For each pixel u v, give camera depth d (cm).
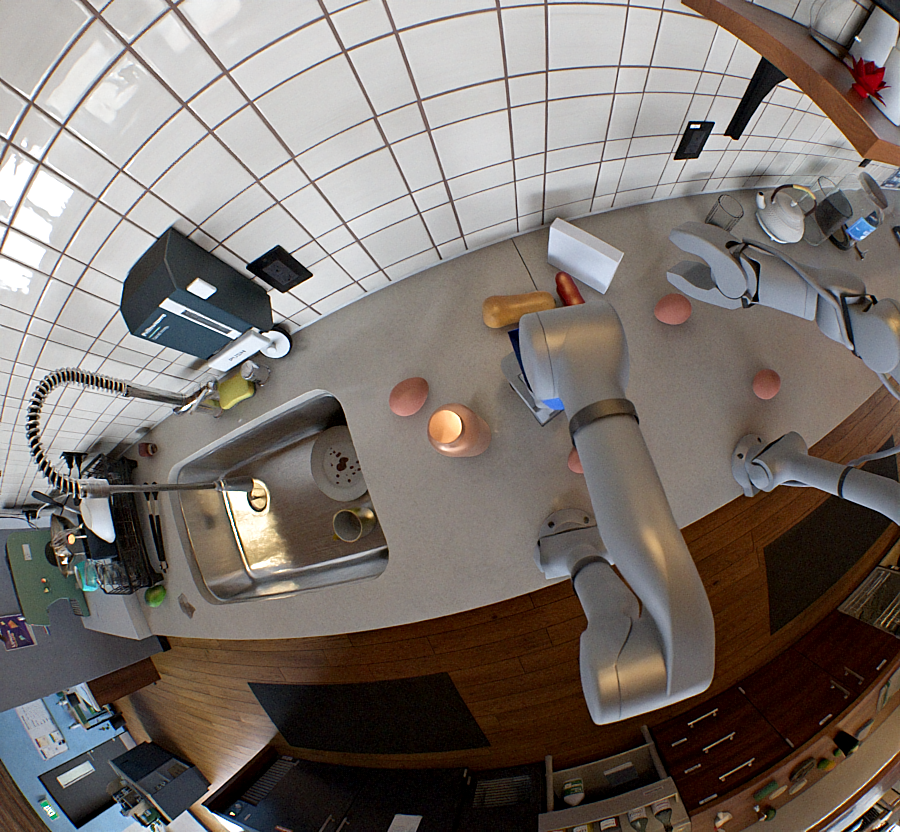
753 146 46.7
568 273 66.2
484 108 34.9
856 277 21.0
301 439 94.4
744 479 56.1
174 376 62.1
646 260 65.0
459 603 61.5
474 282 68.3
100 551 58.8
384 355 68.6
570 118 39.4
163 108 14.3
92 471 71.8
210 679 152.3
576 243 54.8
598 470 18.4
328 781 112.5
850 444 126.3
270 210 38.2
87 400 45.4
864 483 25.9
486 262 68.6
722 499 58.0
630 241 65.9
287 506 93.3
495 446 64.2
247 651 151.9
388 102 29.6
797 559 124.3
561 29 22.8
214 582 75.8
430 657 142.1
